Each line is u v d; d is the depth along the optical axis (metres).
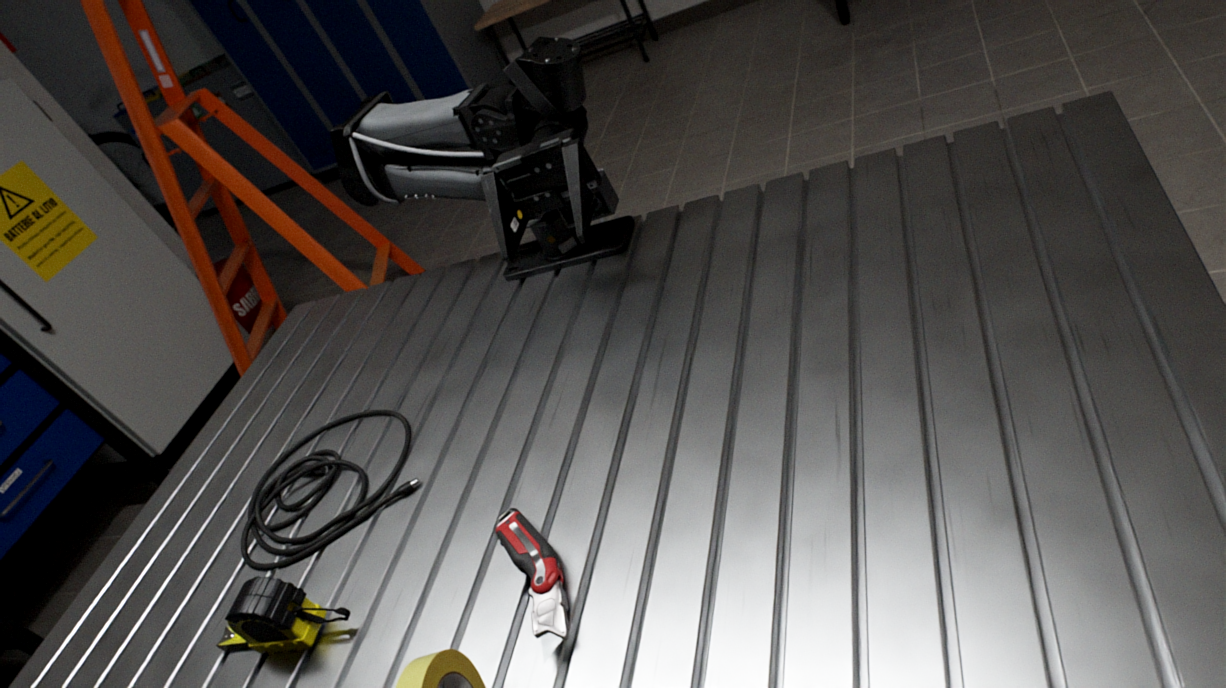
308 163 4.387
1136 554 0.497
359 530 0.822
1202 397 0.542
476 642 0.650
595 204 0.855
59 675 0.856
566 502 0.725
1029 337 0.642
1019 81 2.301
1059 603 0.483
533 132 0.892
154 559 0.950
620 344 0.870
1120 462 0.533
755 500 0.637
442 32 3.673
